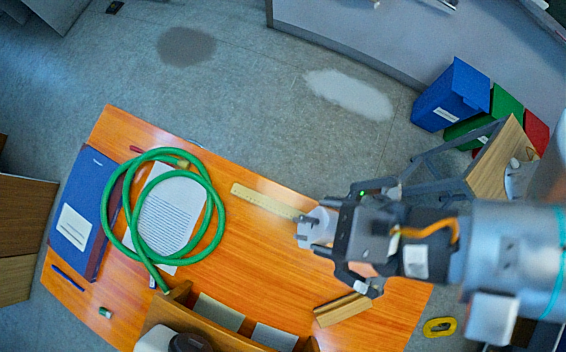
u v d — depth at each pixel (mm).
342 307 454
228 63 1416
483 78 906
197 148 544
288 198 527
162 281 474
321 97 1379
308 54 1429
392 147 1332
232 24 1471
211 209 508
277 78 1398
